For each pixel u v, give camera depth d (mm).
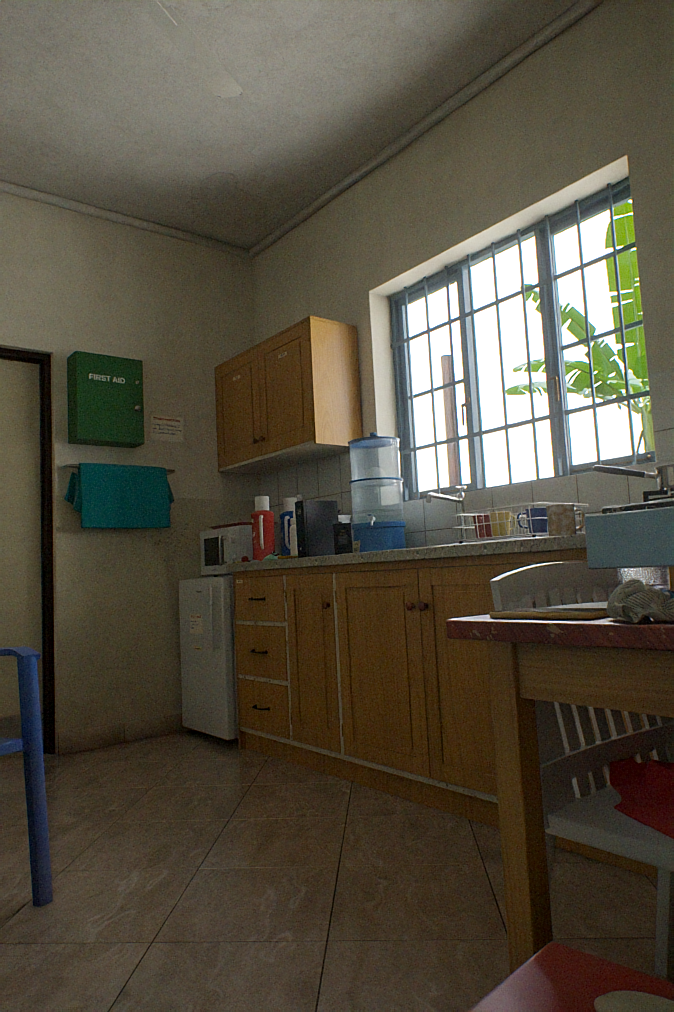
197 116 3182
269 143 3407
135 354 3985
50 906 1841
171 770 3113
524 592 1255
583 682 904
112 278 3950
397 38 2775
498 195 2964
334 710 2856
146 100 3060
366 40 2778
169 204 3912
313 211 3976
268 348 3789
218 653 3544
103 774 3102
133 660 3790
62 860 2147
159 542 3952
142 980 1477
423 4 2615
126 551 3831
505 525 2339
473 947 1542
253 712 3346
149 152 3431
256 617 3341
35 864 1855
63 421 3700
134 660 3794
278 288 4290
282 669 3159
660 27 2421
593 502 2578
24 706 1903
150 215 4019
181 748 3514
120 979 1485
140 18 2615
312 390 3462
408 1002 1357
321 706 2928
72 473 3646
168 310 4140
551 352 2924
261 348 3845
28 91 2969
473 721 2284
